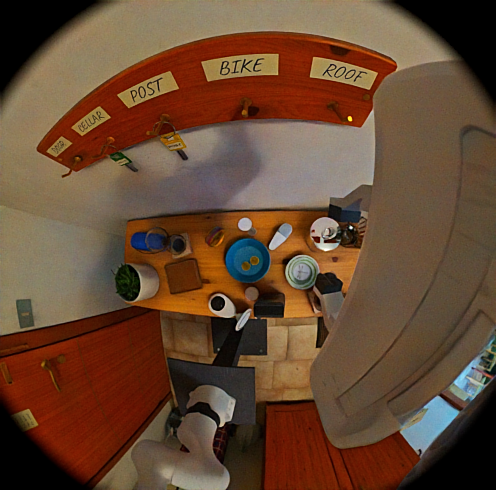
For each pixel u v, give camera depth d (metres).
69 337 0.437
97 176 0.241
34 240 0.328
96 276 0.698
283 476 0.319
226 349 0.821
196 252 0.491
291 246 0.463
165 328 1.286
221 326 1.226
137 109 0.112
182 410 0.471
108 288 0.782
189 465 0.144
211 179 0.323
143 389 0.844
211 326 1.234
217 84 0.101
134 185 0.311
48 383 0.217
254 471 0.549
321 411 0.071
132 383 0.762
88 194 0.305
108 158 0.199
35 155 0.106
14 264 0.225
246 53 0.070
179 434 0.251
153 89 0.093
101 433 0.314
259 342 1.181
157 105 0.114
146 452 0.142
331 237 0.366
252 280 0.439
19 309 0.216
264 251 0.450
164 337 1.278
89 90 0.071
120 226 0.671
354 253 0.440
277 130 0.184
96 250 0.708
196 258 0.489
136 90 0.088
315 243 0.396
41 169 0.144
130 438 0.483
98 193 0.313
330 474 0.255
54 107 0.061
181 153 0.183
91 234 0.671
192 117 0.141
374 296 0.055
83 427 0.241
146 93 0.095
